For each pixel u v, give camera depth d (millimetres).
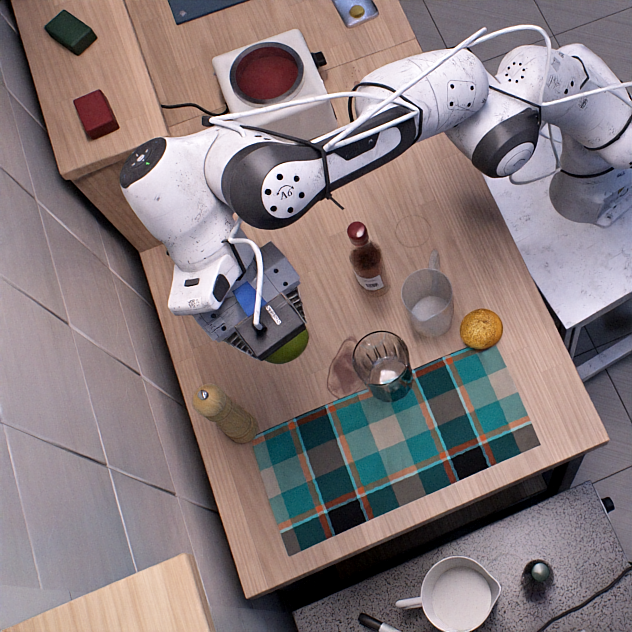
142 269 1717
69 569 898
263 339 1032
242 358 1571
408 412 1531
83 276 1331
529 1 2925
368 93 1092
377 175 1701
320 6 1847
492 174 1300
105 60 1418
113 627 717
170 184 1002
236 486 1489
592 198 1781
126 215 1524
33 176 1286
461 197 1682
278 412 1534
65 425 1036
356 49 1807
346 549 1450
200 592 735
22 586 793
